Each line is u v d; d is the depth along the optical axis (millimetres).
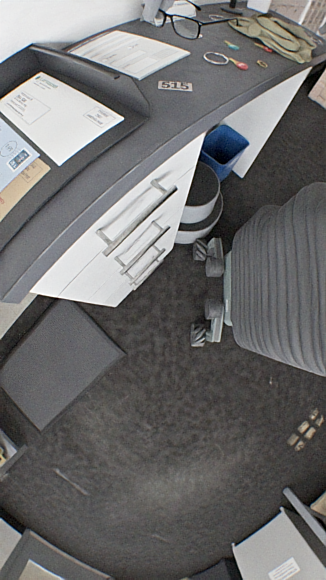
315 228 323
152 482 1048
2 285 218
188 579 800
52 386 1124
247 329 708
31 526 927
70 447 1073
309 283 375
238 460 1076
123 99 241
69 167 232
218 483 1048
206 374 1161
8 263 221
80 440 1084
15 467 1024
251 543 837
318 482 1024
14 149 233
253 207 1311
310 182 1361
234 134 1054
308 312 369
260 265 600
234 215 1298
